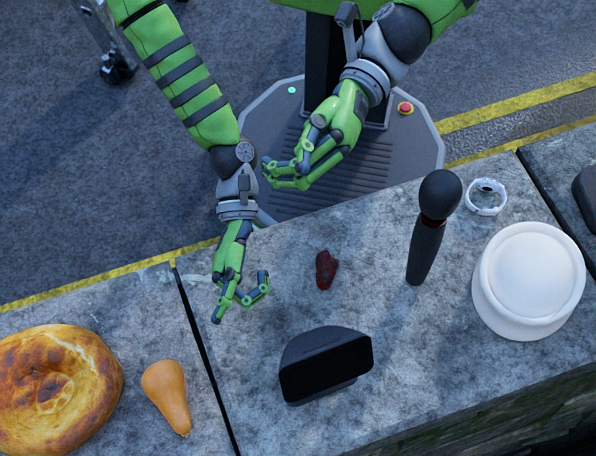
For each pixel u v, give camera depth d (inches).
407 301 54.83
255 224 92.84
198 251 56.98
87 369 50.86
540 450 81.82
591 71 112.33
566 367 52.86
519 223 54.55
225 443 50.42
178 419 49.73
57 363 51.48
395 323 54.04
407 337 53.55
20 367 51.24
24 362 51.27
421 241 49.58
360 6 64.04
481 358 52.94
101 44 107.70
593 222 56.71
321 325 54.00
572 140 61.14
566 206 58.47
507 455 79.26
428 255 50.83
